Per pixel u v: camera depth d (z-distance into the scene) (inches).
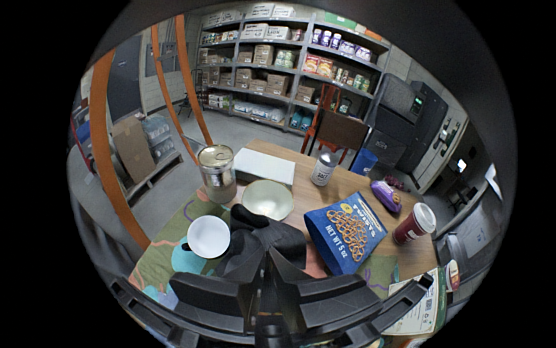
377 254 8.46
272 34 56.67
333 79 63.91
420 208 7.85
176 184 37.08
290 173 13.26
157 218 24.22
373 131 63.33
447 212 54.47
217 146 9.62
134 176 22.58
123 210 7.40
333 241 7.21
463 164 60.47
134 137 20.68
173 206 30.29
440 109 49.69
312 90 71.73
